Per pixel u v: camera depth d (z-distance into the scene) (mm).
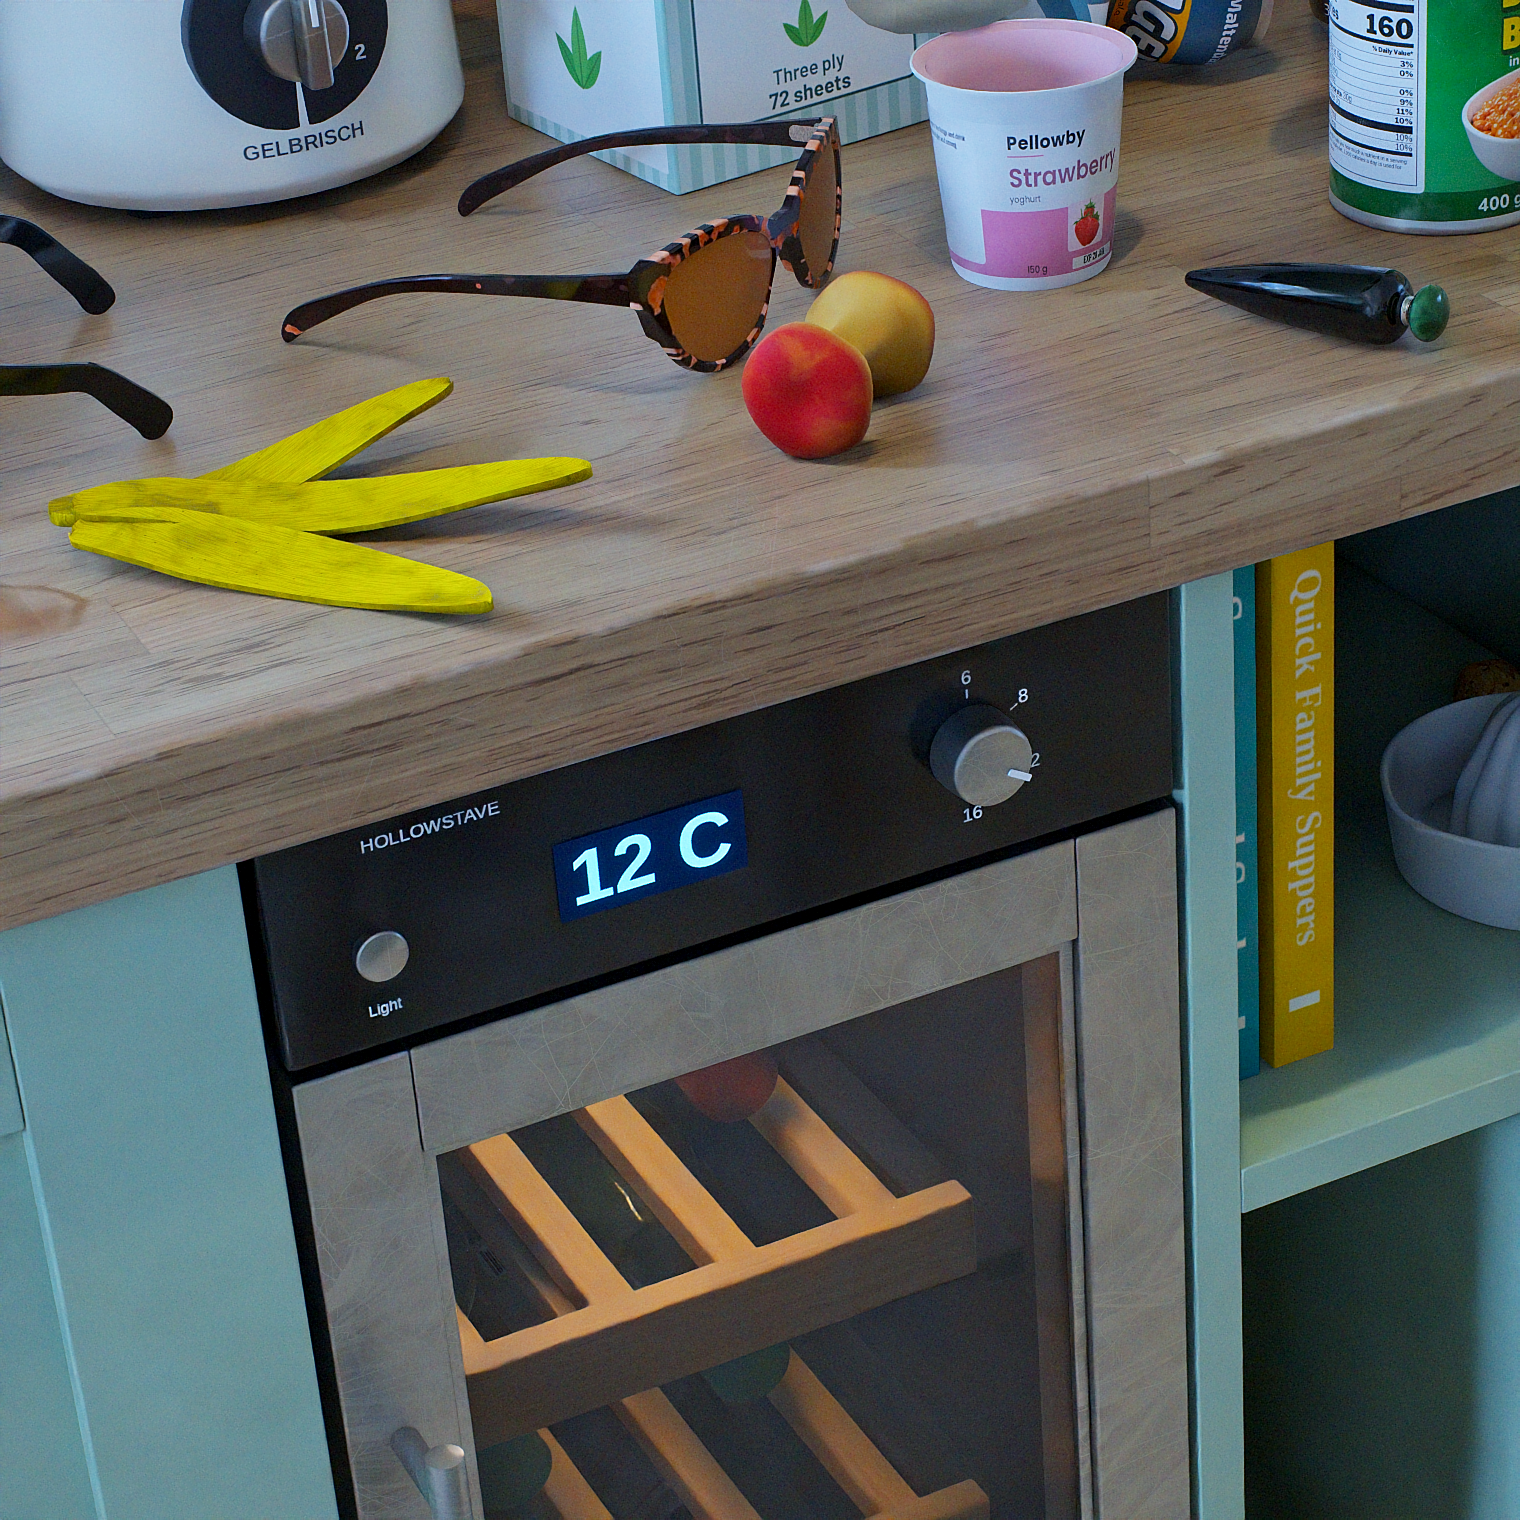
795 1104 1380
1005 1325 1367
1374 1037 1331
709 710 1070
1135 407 1145
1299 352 1173
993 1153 1334
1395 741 1436
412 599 1057
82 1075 1054
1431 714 1453
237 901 1053
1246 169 1314
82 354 1242
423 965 1089
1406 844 1401
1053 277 1229
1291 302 1177
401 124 1347
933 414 1152
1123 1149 1240
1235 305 1197
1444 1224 1426
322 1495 1152
